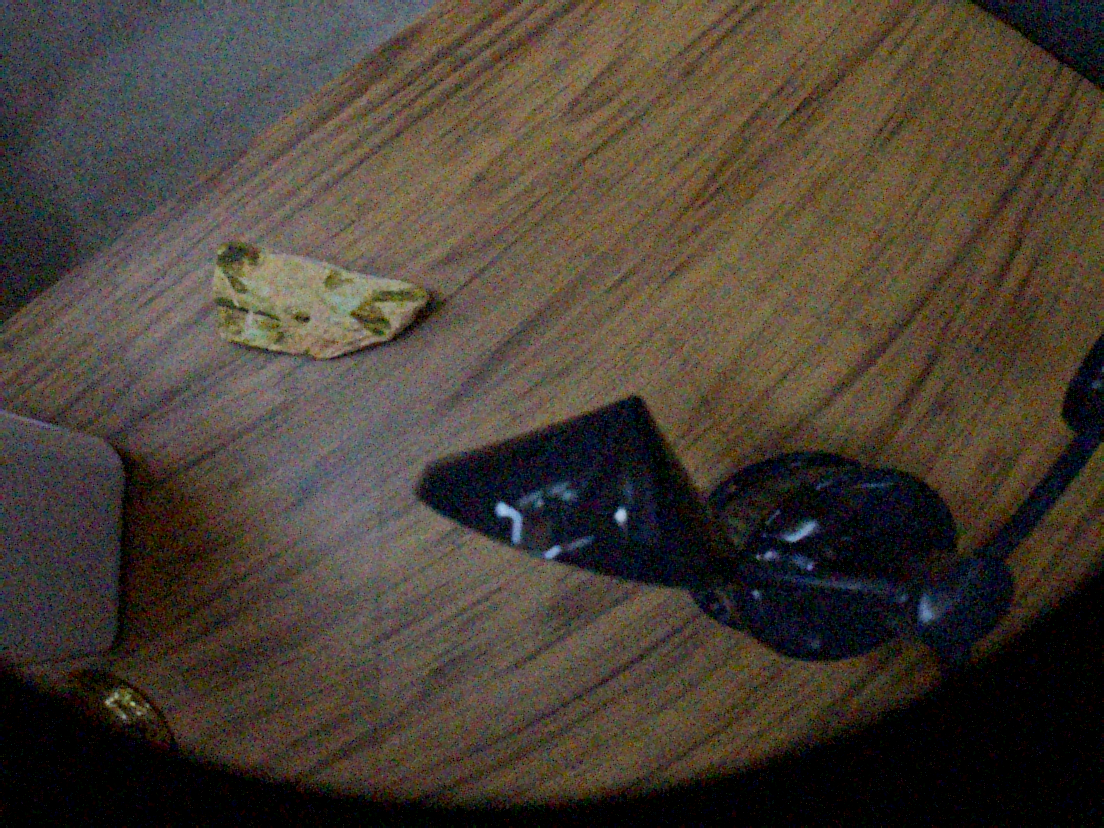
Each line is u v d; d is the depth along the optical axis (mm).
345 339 270
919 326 240
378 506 231
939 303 243
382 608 202
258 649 190
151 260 309
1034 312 229
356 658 188
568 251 289
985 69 302
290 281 277
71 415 262
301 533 225
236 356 277
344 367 270
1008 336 226
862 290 255
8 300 1173
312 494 236
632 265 281
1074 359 210
